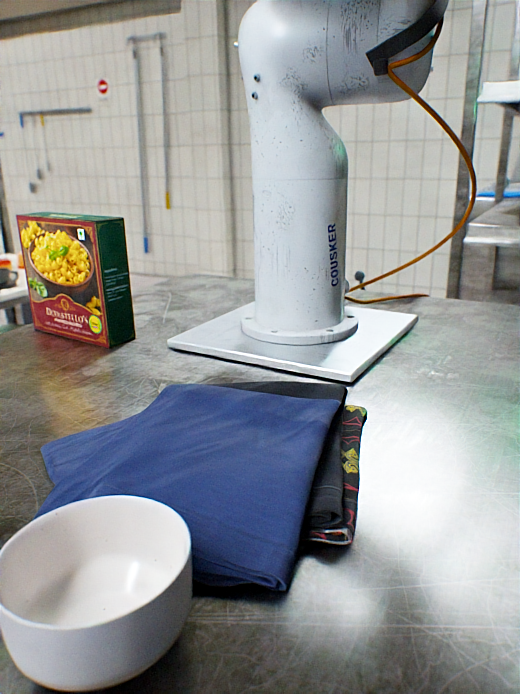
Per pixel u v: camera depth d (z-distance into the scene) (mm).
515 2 3285
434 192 3816
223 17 4124
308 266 537
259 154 523
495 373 499
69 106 5094
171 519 242
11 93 5383
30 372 520
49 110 5214
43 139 5364
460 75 3532
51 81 5106
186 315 693
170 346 572
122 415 432
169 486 298
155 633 201
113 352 568
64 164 5332
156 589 248
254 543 270
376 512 311
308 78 487
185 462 316
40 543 240
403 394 460
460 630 234
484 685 210
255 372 511
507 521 302
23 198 5736
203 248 4703
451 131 504
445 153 3710
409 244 4003
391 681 212
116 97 4820
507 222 1491
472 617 241
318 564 273
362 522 303
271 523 277
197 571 259
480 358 535
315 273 541
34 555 237
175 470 310
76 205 5417
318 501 294
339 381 488
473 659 221
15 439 398
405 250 4029
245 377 500
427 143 3744
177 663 221
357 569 269
